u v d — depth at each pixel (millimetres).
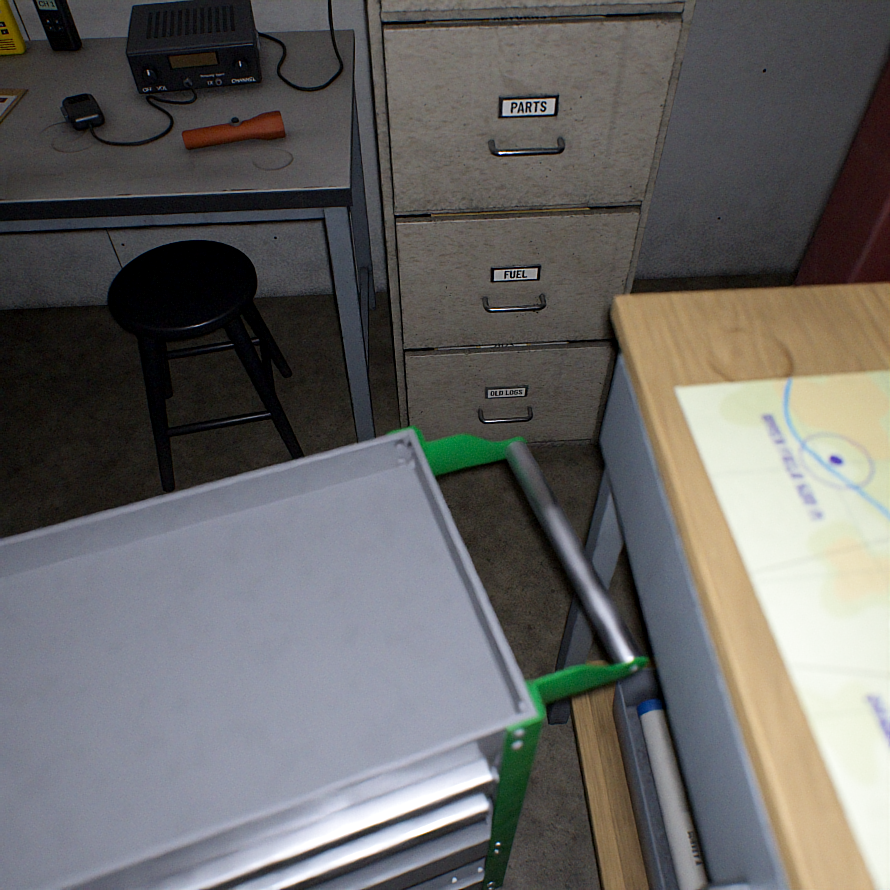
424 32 1081
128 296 1519
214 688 718
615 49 1117
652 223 2109
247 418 1695
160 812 648
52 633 755
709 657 529
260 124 1306
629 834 1096
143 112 1401
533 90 1155
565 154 1239
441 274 1406
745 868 486
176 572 798
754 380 650
